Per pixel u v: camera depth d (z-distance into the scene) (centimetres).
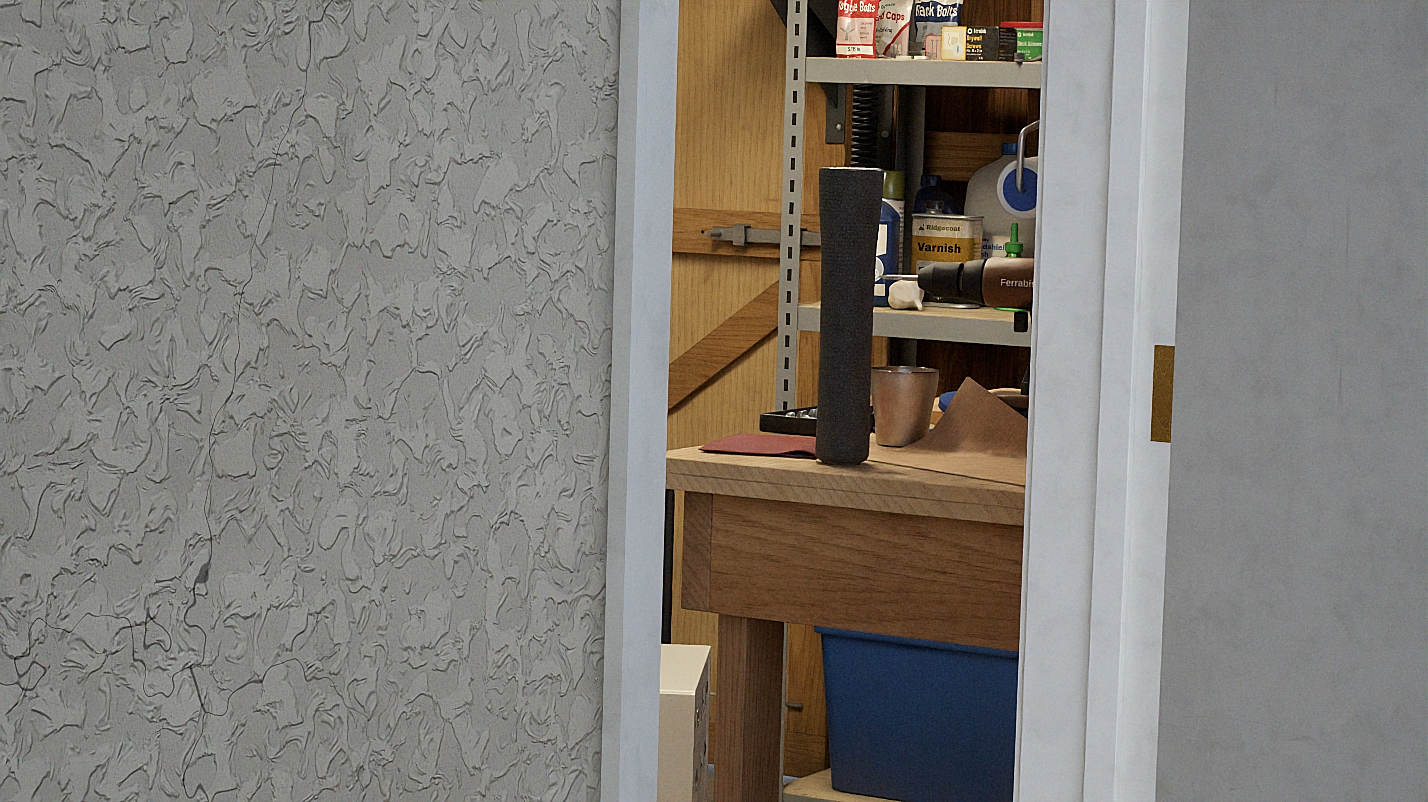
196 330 171.3
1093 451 294.4
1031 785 300.1
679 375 615.3
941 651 543.9
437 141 188.6
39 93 159.6
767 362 607.1
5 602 160.2
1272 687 281.8
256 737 178.3
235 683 176.3
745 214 604.3
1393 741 276.7
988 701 540.6
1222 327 281.7
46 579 162.7
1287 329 278.8
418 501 189.7
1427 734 275.2
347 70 180.8
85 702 165.9
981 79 528.3
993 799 542.9
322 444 181.4
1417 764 275.8
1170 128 288.3
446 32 188.6
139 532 168.5
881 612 350.7
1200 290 282.4
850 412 355.4
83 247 163.2
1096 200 292.5
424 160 187.7
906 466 357.8
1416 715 275.6
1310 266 277.3
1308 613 279.7
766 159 604.1
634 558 208.0
